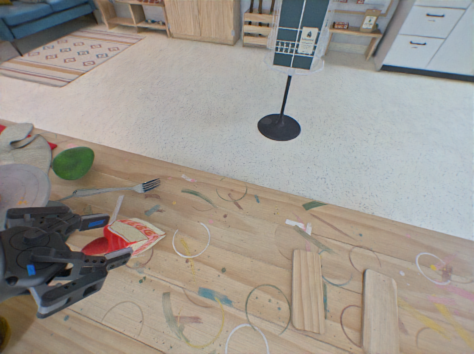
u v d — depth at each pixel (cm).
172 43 314.5
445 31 211.3
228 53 291.2
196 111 202.8
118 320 33.3
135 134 180.9
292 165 158.4
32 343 31.5
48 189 35.8
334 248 40.7
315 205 46.7
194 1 279.4
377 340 31.0
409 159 162.6
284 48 128.4
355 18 266.1
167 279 37.1
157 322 33.1
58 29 353.7
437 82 240.0
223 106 208.4
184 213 45.4
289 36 122.9
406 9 218.2
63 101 213.6
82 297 21.8
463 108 206.8
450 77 243.4
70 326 32.8
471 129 186.0
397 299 35.2
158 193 48.8
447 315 33.8
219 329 32.6
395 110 204.5
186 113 200.7
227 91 226.6
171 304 34.7
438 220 129.5
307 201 47.4
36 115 198.3
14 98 217.0
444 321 33.3
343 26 262.4
